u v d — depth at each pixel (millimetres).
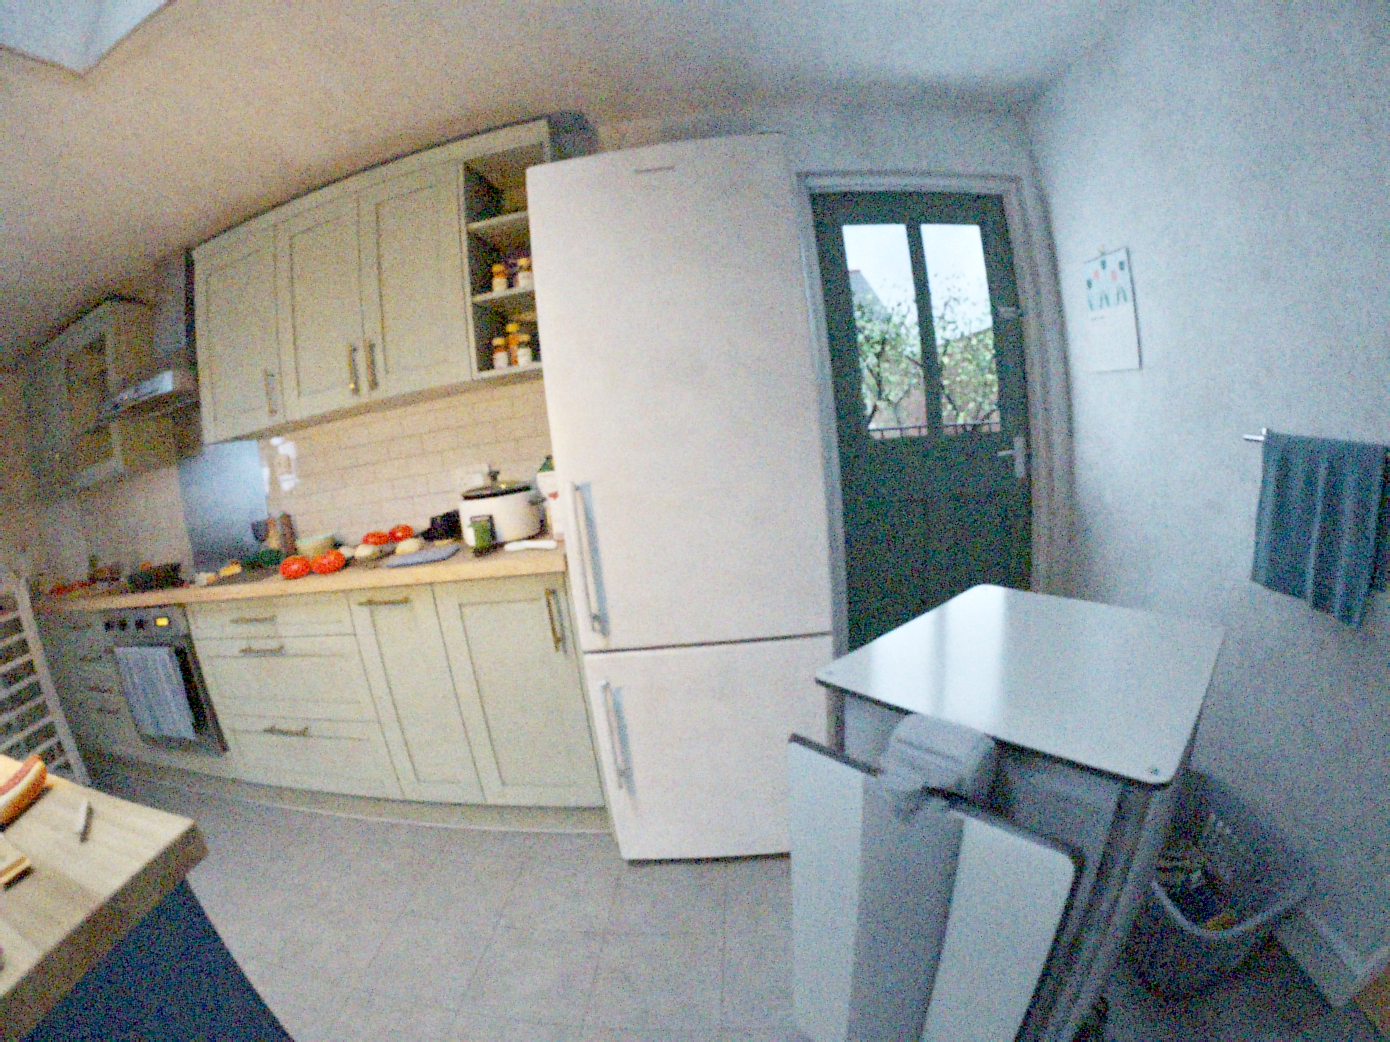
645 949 1255
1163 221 1118
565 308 1251
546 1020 1040
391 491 2086
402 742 1657
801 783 634
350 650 1603
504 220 1564
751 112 1723
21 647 1797
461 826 1785
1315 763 767
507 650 1570
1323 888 654
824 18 1180
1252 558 1018
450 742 1641
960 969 478
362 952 1203
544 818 1751
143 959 299
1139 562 1523
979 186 1766
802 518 1316
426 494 2079
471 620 1559
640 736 1457
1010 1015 428
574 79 1425
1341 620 670
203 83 879
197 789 1905
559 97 1519
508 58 1248
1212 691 1170
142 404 1693
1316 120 506
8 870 240
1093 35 1043
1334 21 325
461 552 1654
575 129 1756
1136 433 1470
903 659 724
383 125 1433
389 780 1695
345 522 2126
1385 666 597
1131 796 408
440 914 1377
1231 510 1085
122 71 665
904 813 495
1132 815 408
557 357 1276
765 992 1089
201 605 1625
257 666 1660
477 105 1467
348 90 1184
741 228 1189
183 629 1622
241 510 2153
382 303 1632
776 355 1245
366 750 1687
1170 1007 735
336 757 1706
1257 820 874
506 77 1344
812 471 1293
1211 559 1178
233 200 1548
